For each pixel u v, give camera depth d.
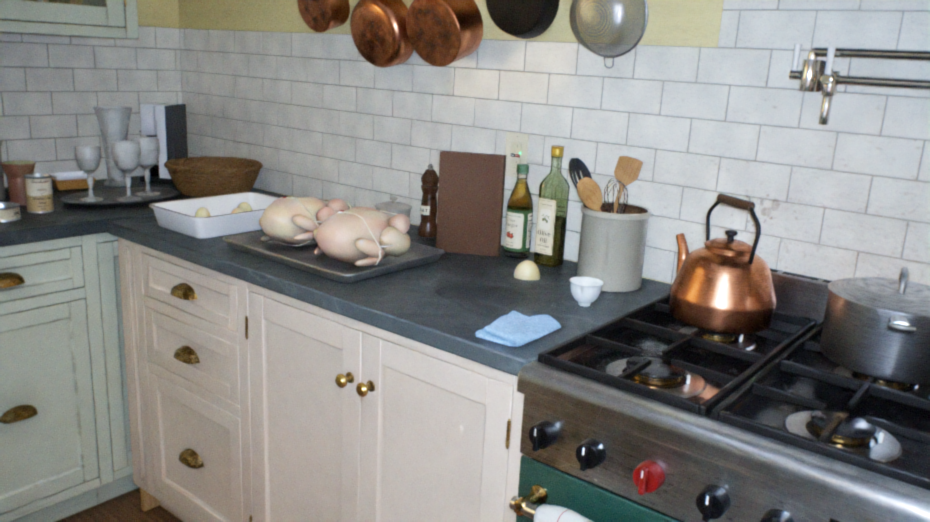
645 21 1.684
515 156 2.026
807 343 1.449
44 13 2.216
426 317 1.495
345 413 1.675
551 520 1.228
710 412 1.162
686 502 1.154
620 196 1.808
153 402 2.203
